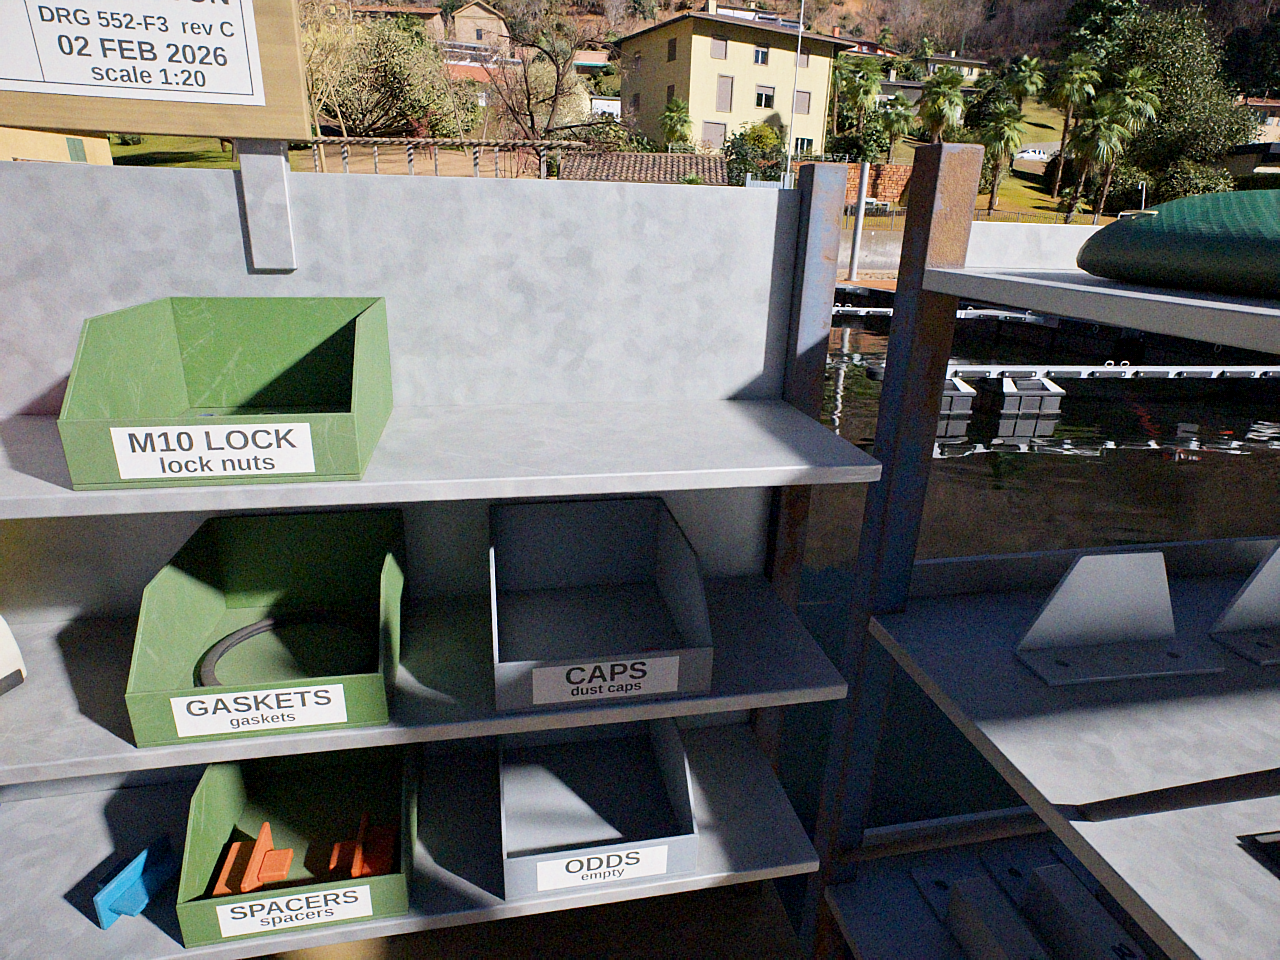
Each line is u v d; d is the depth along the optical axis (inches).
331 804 25.13
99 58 18.13
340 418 16.22
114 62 18.21
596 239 22.58
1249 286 16.28
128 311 18.15
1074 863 34.13
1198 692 23.92
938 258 23.74
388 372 21.98
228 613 23.79
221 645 21.59
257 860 21.61
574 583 26.14
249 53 18.67
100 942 20.45
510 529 24.98
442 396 23.31
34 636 22.50
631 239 22.78
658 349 24.13
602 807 25.38
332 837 23.81
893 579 27.75
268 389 21.96
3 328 20.34
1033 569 30.25
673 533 23.85
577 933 30.79
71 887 22.05
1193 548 31.59
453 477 17.16
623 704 20.23
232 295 21.16
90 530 22.62
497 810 25.31
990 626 27.55
